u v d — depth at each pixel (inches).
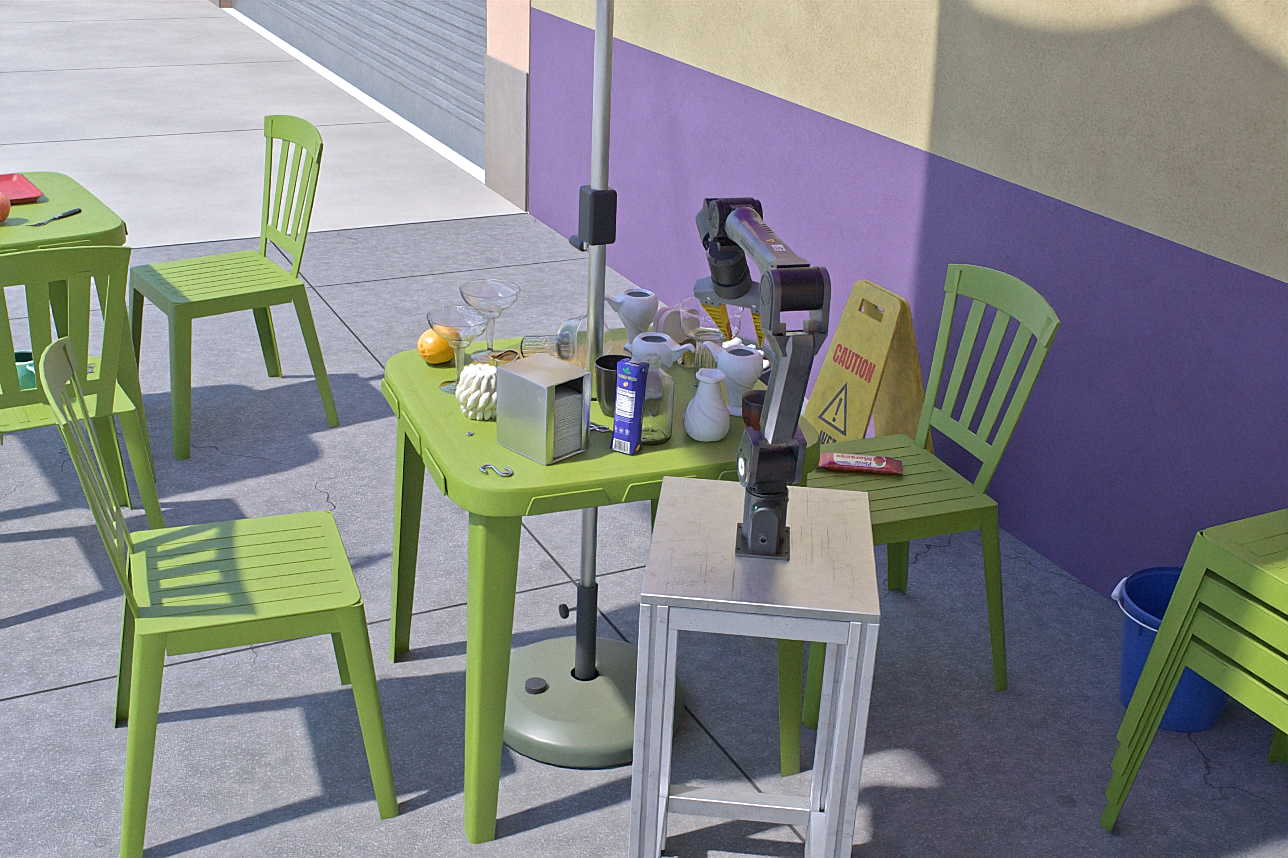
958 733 118.92
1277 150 115.24
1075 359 139.22
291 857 102.12
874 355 146.86
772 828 107.06
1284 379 117.88
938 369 127.05
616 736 112.62
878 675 126.32
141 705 97.31
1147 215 128.40
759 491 83.31
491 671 99.53
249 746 113.55
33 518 146.37
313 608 99.60
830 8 166.64
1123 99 128.91
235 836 103.90
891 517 115.74
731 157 191.57
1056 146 137.27
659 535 85.65
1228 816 110.47
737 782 111.87
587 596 114.59
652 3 204.86
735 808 101.18
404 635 126.08
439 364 113.12
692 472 97.92
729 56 188.23
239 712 117.60
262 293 160.51
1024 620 135.84
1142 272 129.92
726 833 106.34
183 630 96.72
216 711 117.60
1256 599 95.41
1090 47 131.53
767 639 130.98
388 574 138.94
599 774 112.09
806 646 130.16
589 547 113.07
